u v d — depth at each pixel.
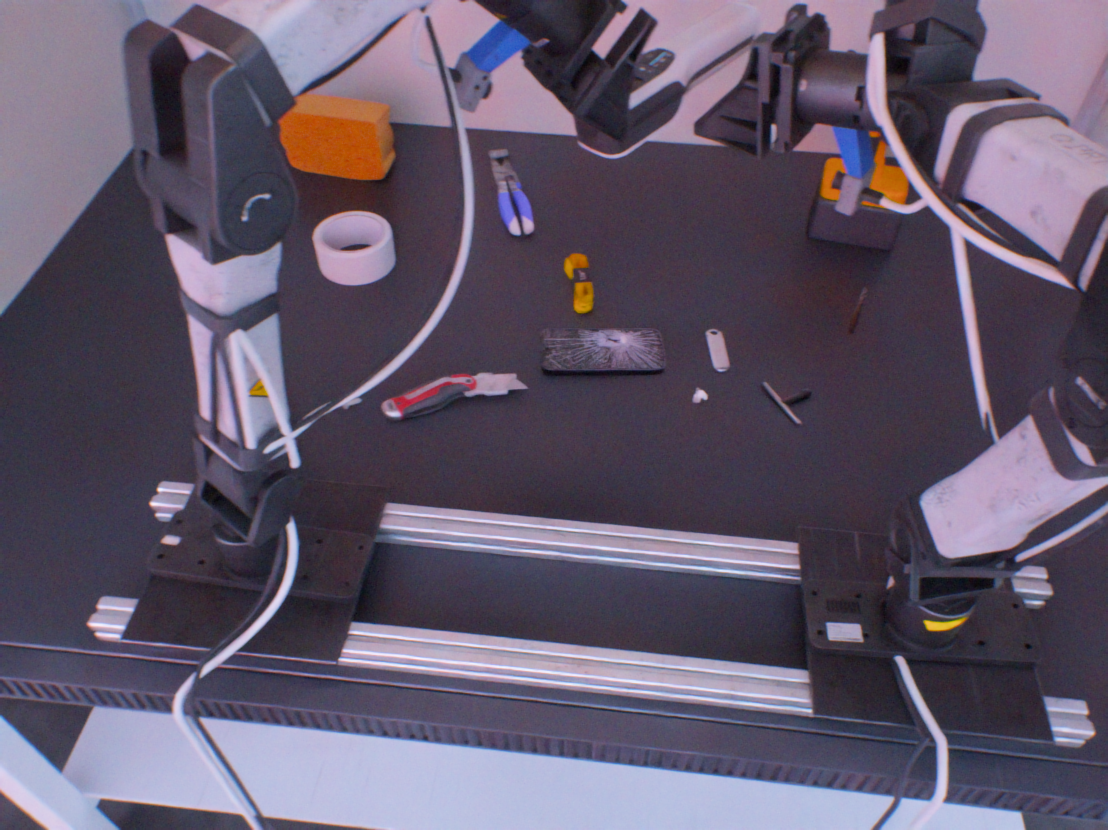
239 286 0.632
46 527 0.920
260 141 0.566
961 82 0.646
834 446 1.006
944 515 0.690
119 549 0.903
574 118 0.861
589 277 1.164
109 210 1.281
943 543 0.692
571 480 0.969
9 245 1.137
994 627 0.806
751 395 1.057
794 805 1.320
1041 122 0.581
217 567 0.836
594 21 0.748
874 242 1.239
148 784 1.328
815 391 1.062
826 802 1.323
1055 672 0.828
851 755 0.777
